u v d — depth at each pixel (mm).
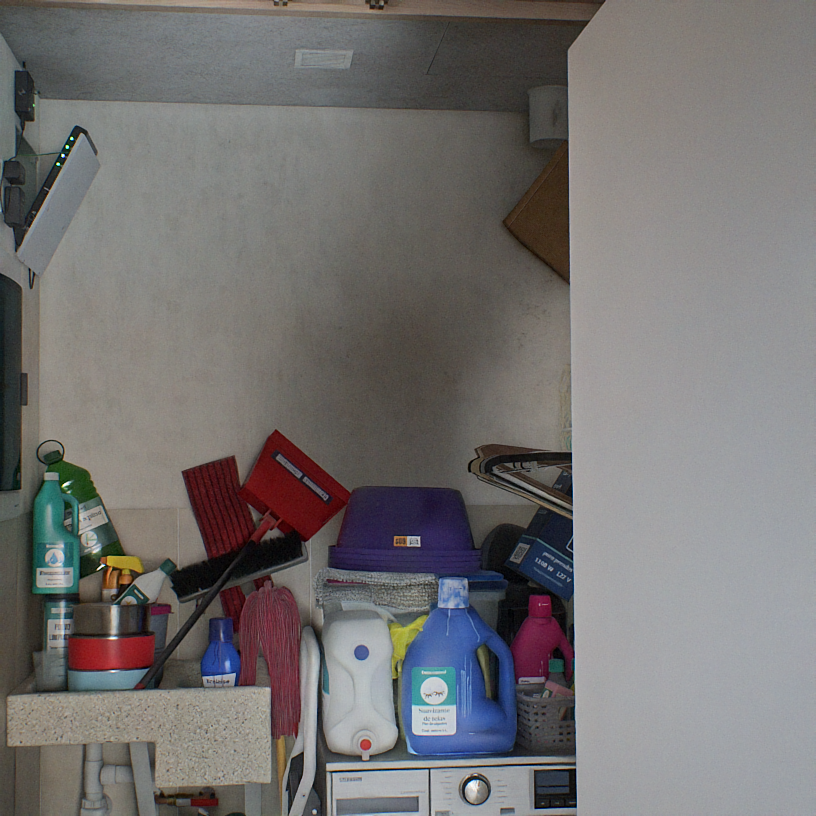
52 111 3214
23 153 3135
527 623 2842
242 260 3254
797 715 741
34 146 3128
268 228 3265
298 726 3026
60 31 2714
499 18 2606
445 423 3298
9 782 2747
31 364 3073
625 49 1074
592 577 1179
